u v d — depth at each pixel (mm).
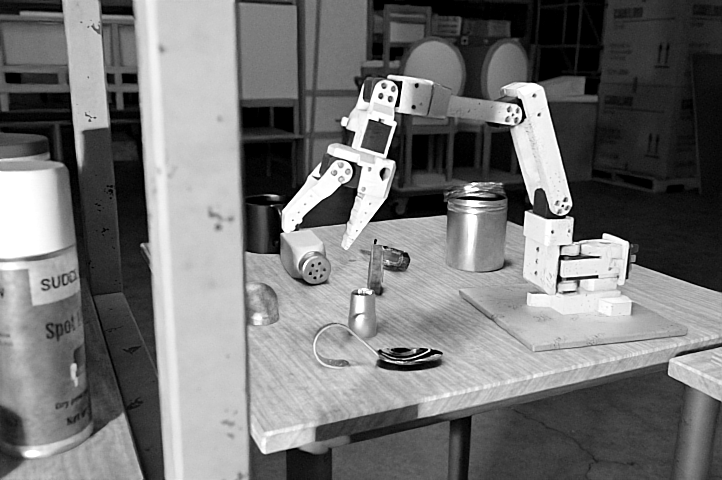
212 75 314
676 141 6182
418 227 1228
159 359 369
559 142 6492
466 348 710
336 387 621
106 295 890
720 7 6036
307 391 613
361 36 6103
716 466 1954
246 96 5791
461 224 959
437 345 717
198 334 340
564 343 710
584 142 6635
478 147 5883
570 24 11354
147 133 331
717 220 5080
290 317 789
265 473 1890
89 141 847
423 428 2134
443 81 5023
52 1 6957
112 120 4792
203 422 352
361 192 687
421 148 6659
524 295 849
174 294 330
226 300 342
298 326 763
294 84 5943
